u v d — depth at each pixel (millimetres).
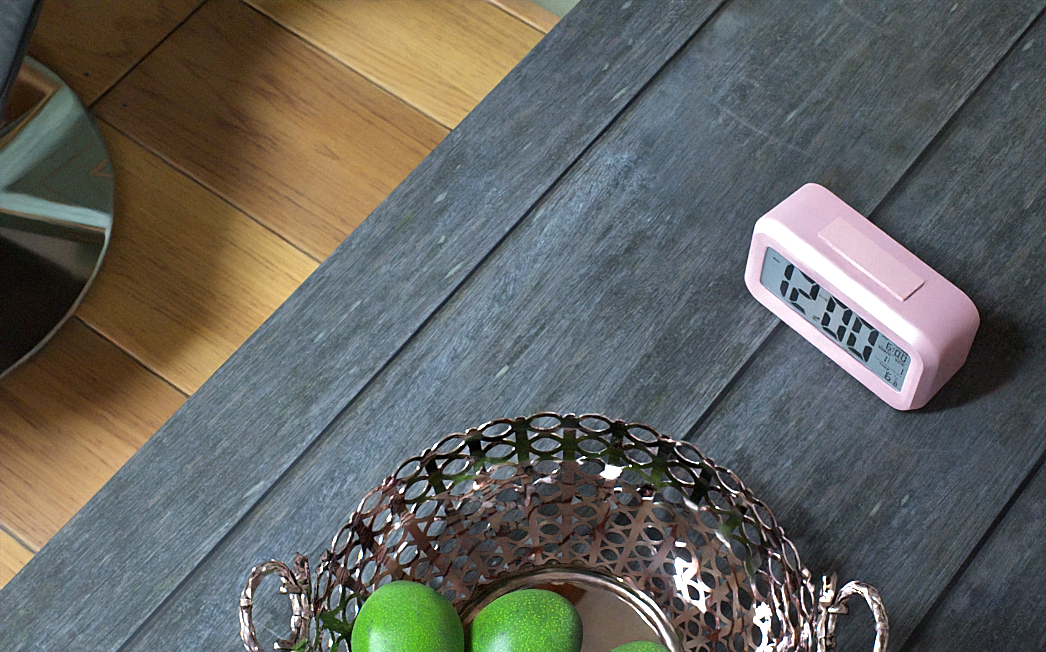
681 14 1382
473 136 1332
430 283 1275
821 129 1333
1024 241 1288
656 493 1167
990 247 1286
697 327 1258
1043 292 1269
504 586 1168
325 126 2285
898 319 1173
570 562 1172
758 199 1306
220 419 1228
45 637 1158
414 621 1080
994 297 1267
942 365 1182
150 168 2257
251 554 1183
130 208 2230
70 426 2095
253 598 1169
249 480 1207
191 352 2138
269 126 2285
